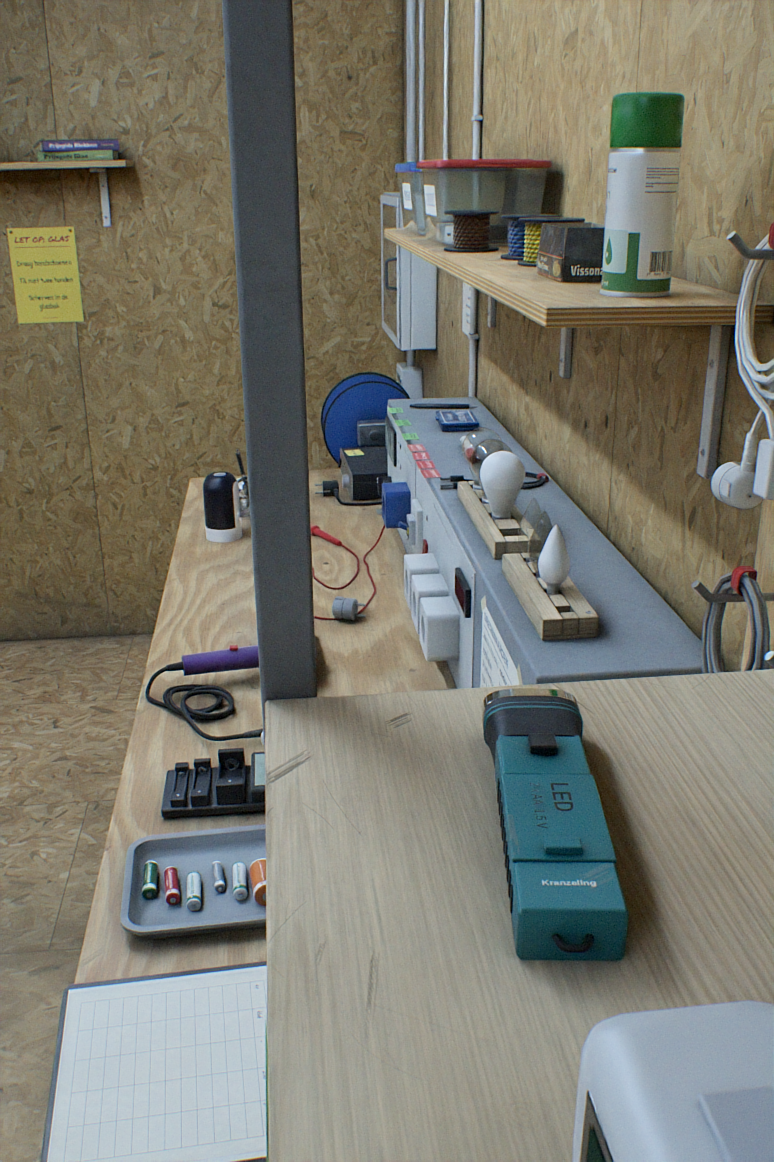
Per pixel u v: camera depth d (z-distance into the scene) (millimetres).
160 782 1286
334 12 3136
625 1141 228
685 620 1167
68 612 3757
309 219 3353
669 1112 229
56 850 2607
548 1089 317
